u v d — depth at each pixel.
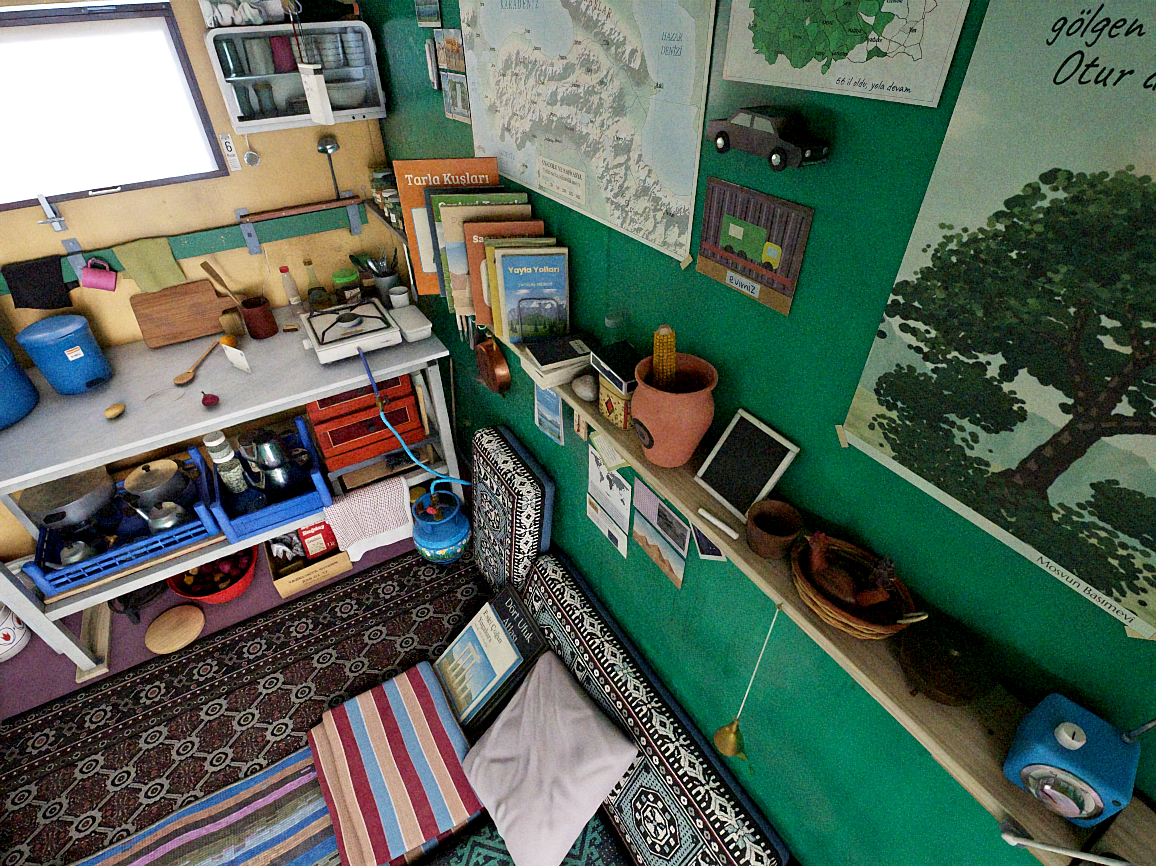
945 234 0.521
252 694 1.809
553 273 1.156
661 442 0.860
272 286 2.170
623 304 1.047
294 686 1.831
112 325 1.955
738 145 0.638
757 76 0.636
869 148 0.558
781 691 1.018
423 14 1.387
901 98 0.513
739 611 1.052
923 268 0.549
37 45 1.492
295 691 1.817
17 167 1.601
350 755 1.608
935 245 0.532
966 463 0.576
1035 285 0.471
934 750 0.575
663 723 1.360
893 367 0.613
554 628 1.660
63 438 1.558
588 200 1.028
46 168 1.637
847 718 0.883
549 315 1.216
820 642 0.679
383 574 2.192
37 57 1.504
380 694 1.753
